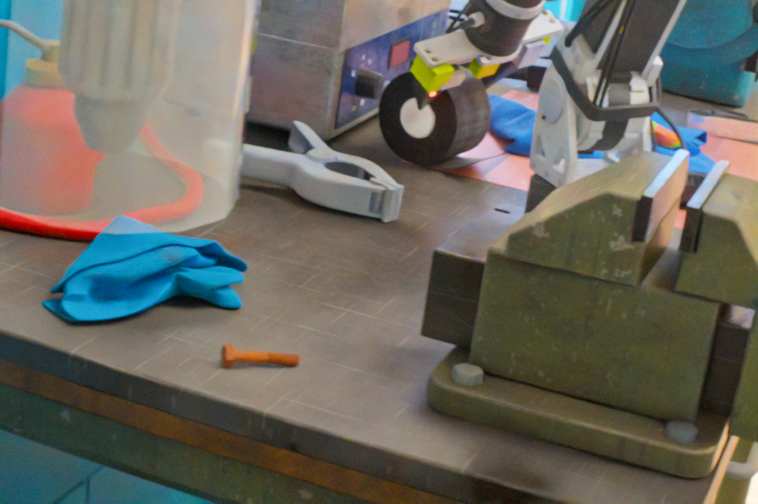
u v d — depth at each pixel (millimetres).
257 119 1531
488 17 1400
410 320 1148
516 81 1915
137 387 1003
